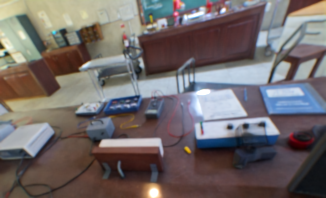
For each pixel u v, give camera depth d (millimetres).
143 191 624
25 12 5441
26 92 4713
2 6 5489
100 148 690
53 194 719
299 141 593
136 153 619
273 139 618
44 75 4502
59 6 5089
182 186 601
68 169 820
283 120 727
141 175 684
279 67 2592
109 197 639
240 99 921
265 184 535
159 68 3845
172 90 3109
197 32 3194
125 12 4768
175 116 946
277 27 4346
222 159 647
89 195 669
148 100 1174
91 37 5491
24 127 1095
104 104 1301
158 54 3630
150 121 968
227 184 565
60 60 5746
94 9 4929
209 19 3000
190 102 1022
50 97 4566
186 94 1110
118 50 5603
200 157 681
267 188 525
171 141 796
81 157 867
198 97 1040
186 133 814
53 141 1059
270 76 1432
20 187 804
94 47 5709
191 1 4315
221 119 830
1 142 1006
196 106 973
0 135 1048
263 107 823
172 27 3276
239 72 3015
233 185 557
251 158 563
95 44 5631
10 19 5231
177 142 778
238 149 576
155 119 972
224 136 650
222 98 966
